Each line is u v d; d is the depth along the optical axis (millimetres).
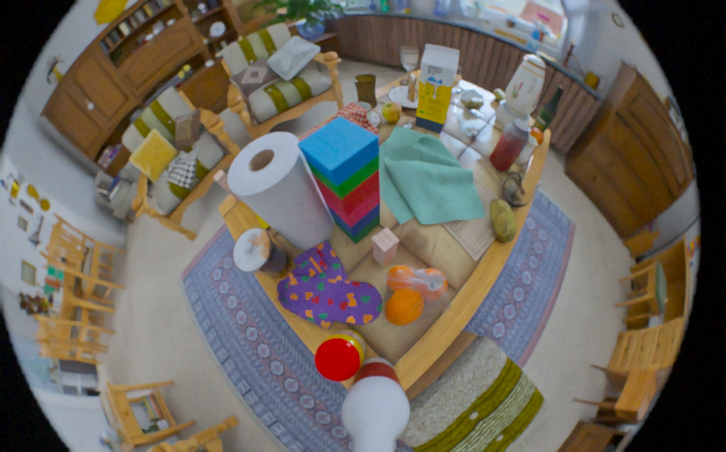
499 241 368
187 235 1178
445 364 489
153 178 963
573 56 403
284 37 1075
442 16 1018
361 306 366
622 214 515
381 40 1531
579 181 847
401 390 177
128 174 1306
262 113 1088
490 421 285
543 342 602
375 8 1269
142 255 1326
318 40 1653
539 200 919
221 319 951
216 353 864
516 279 781
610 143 427
